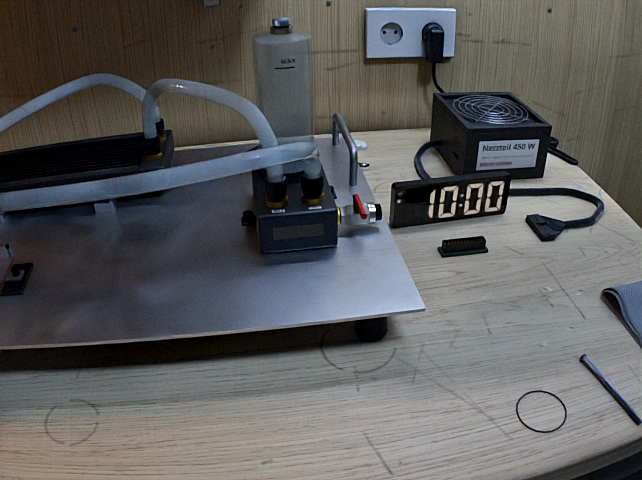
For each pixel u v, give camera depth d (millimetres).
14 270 521
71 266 551
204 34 835
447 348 519
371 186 787
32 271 544
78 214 639
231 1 812
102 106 872
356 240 579
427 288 596
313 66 889
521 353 507
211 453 426
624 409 433
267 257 558
